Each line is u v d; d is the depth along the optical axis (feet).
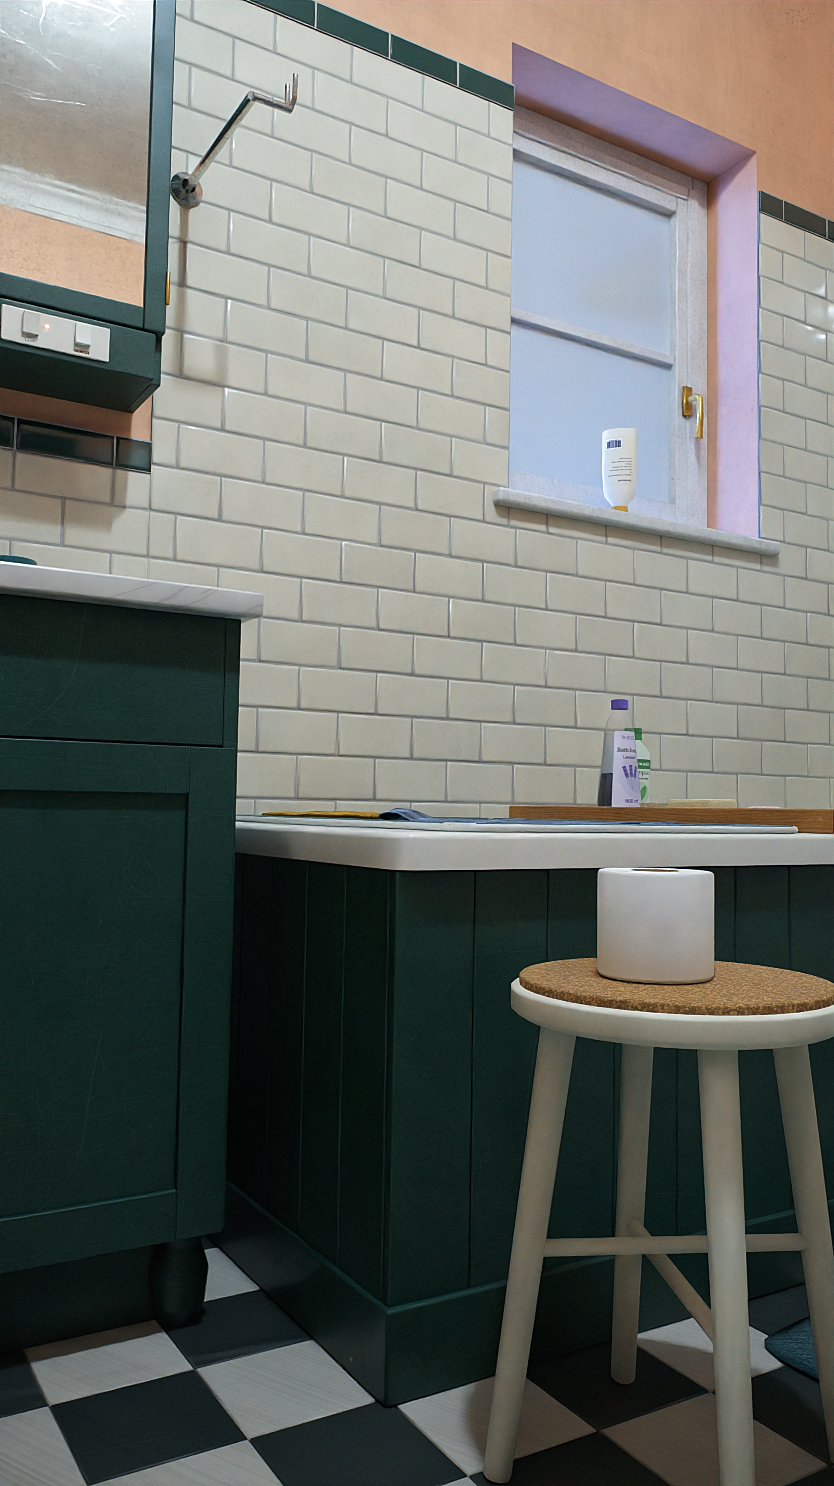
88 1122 4.000
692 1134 4.466
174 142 6.084
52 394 5.658
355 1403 3.715
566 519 7.368
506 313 7.193
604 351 8.413
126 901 4.107
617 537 7.588
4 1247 3.812
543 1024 3.207
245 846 4.970
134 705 4.197
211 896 4.248
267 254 6.341
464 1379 3.840
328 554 6.450
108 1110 4.038
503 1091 4.010
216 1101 4.220
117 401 5.741
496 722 7.009
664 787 7.702
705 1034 2.959
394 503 6.695
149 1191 4.100
